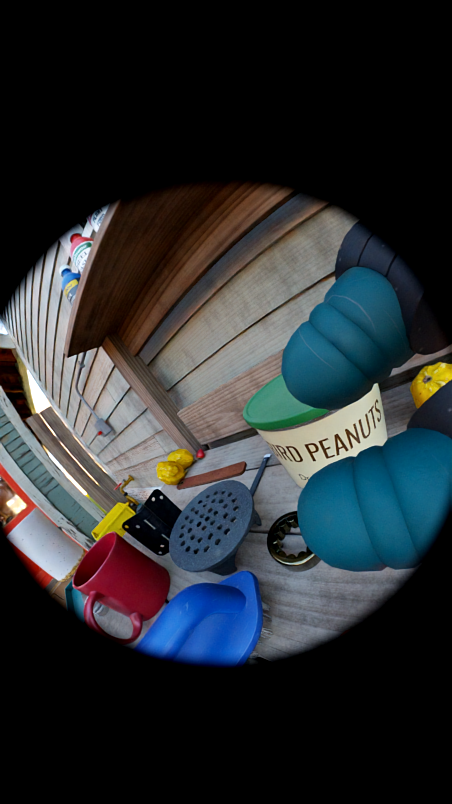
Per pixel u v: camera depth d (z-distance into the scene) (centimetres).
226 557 14.1
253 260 29.8
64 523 124.8
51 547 18.9
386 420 19.6
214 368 48.2
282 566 13.3
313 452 14.4
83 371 78.3
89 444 139.0
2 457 101.4
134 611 14.0
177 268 29.8
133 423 83.9
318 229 21.8
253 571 15.1
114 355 46.5
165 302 35.1
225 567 15.5
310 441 13.8
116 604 13.3
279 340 36.9
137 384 49.1
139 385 49.0
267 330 37.0
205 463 44.8
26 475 115.3
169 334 46.9
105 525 144.0
